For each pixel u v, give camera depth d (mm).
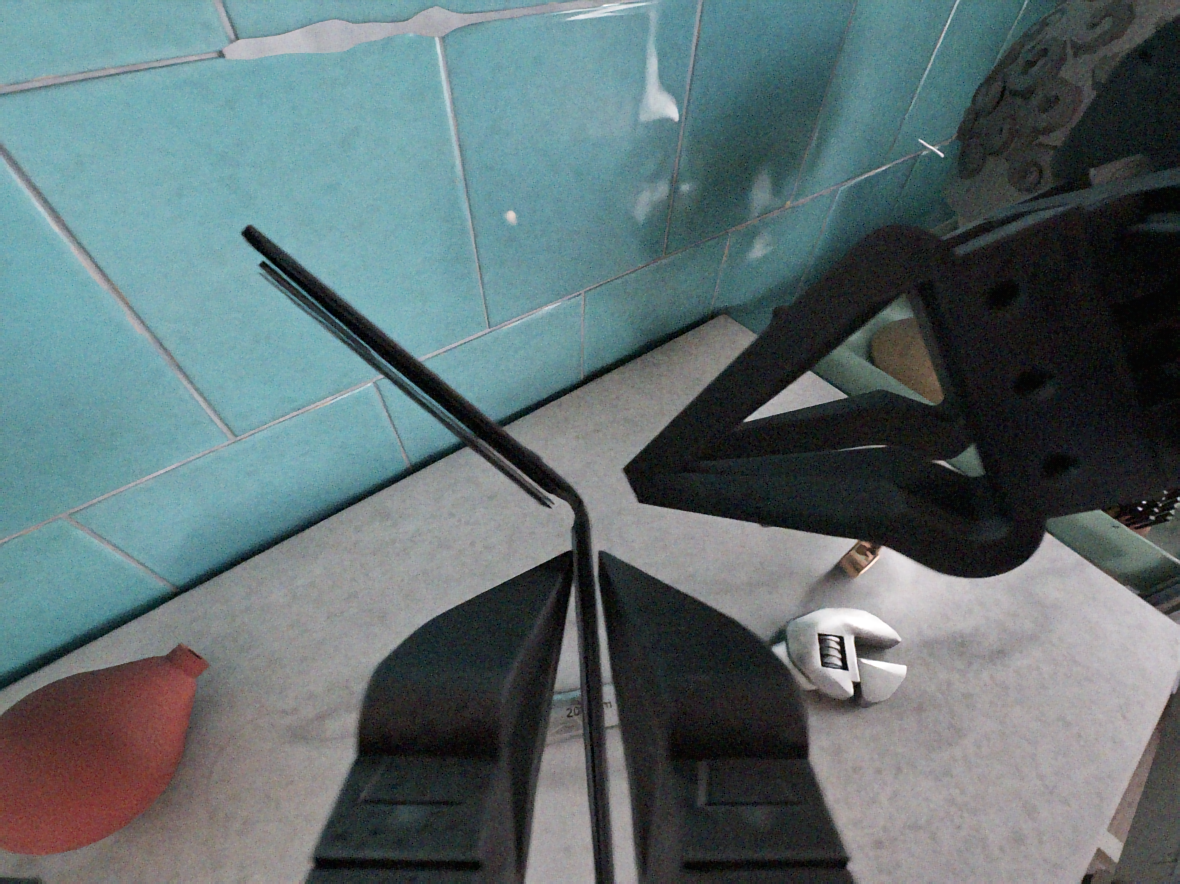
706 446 102
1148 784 280
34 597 240
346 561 296
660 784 70
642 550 307
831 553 309
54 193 158
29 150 149
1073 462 64
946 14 397
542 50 226
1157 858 242
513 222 275
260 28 165
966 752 243
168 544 268
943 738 246
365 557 298
